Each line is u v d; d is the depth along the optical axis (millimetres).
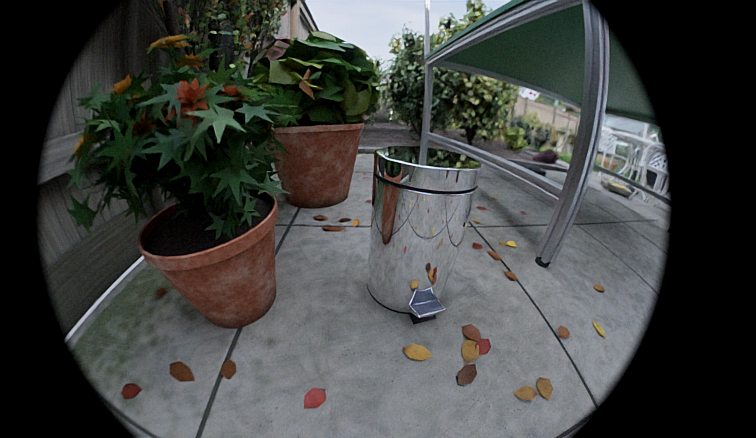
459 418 176
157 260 184
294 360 268
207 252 202
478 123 2172
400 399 214
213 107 149
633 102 517
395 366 262
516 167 541
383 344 299
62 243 192
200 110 148
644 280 271
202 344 265
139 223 442
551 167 1664
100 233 303
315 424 182
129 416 108
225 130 198
